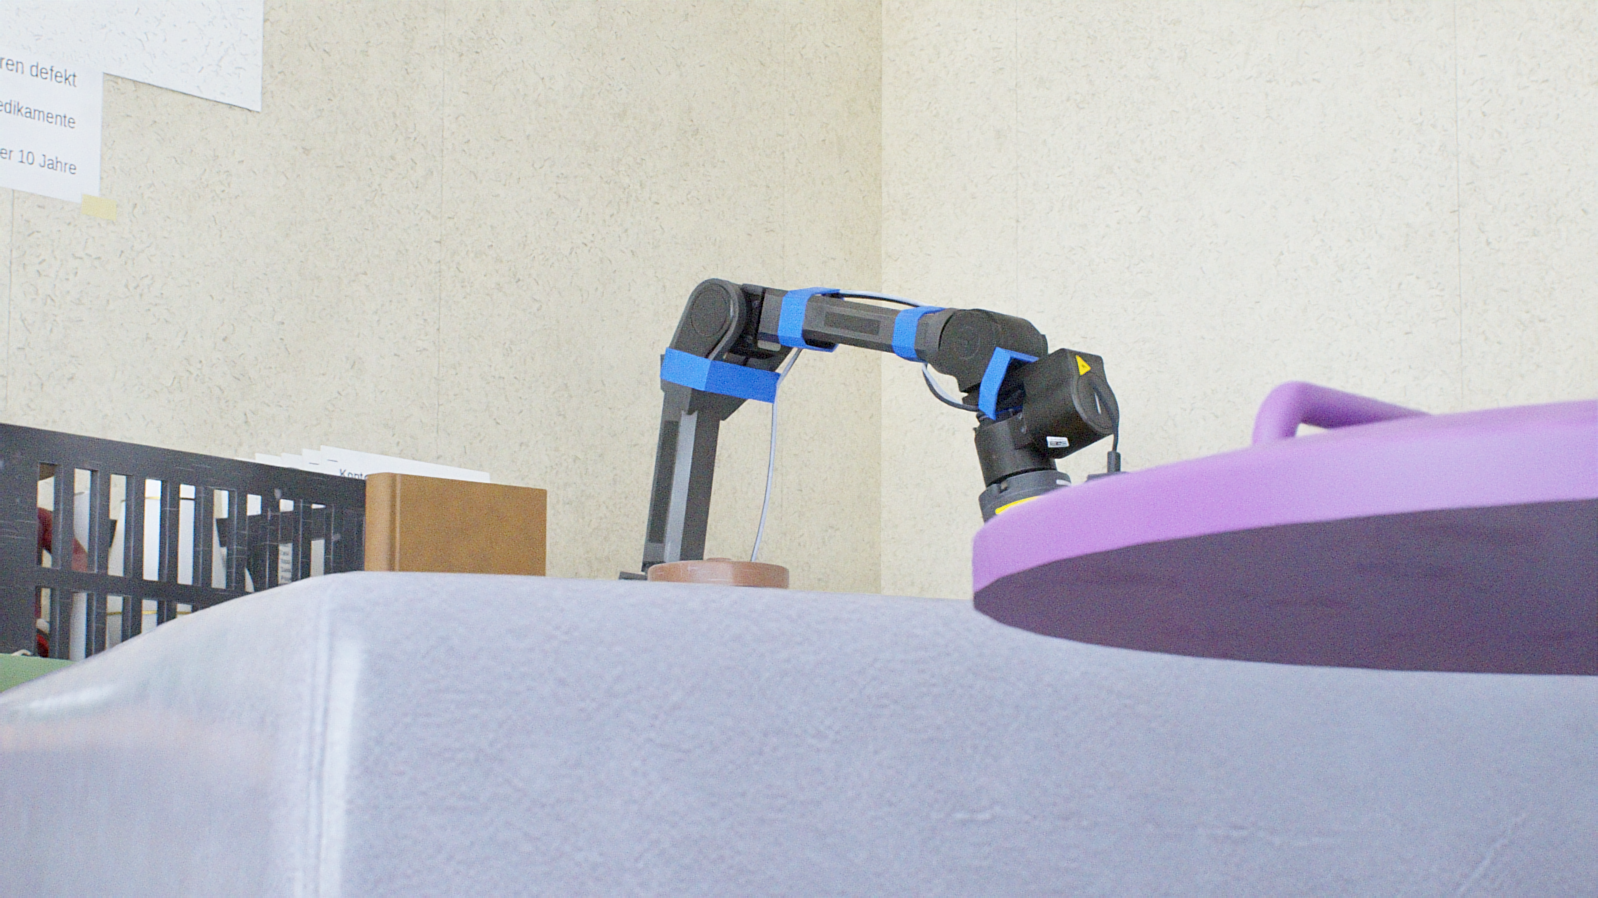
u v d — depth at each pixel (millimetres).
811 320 3282
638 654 1375
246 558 3280
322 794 1327
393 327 3740
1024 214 4254
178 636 1498
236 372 3572
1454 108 3946
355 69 3728
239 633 1412
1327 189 4025
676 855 1364
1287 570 804
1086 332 4187
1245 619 901
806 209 4265
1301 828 1459
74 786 1633
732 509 4121
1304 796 1462
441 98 3819
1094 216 4198
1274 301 4049
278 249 3627
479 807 1342
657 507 3374
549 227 3929
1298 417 904
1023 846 1414
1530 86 3896
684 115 4113
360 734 1333
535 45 3935
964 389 3153
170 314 3514
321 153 3682
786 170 4242
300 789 1329
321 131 3685
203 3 3574
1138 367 4141
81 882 1606
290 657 1349
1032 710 1427
